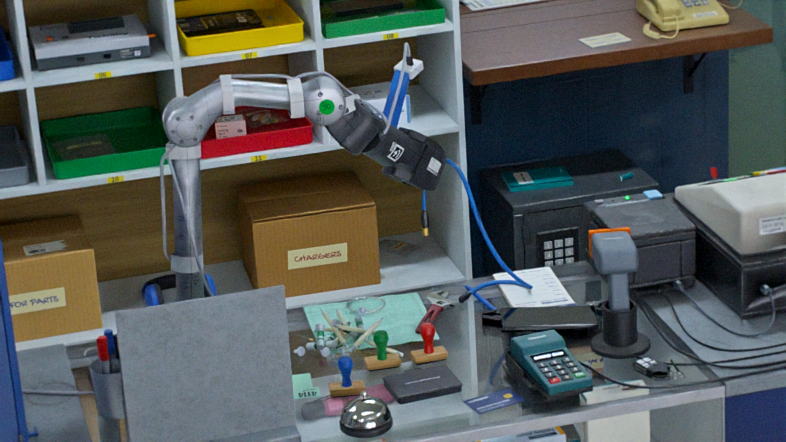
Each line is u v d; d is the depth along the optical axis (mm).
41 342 4756
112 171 4639
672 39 4938
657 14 5025
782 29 7851
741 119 7259
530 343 3349
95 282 4763
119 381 3287
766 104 7390
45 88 4866
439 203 5087
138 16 4864
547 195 5035
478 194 5268
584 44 4946
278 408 3198
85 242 4775
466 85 5155
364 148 3344
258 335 3147
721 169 5426
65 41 4584
